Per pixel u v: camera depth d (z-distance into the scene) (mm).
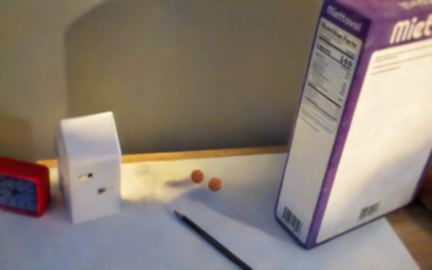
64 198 663
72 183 608
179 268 608
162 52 714
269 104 806
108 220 657
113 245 626
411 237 690
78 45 681
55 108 725
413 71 560
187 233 653
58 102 721
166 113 772
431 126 645
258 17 718
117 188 641
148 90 743
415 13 508
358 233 684
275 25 731
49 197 659
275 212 682
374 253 659
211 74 752
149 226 656
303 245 649
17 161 639
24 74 686
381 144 605
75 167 598
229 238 654
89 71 705
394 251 666
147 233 646
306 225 634
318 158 586
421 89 587
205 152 788
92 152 605
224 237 654
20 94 701
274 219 688
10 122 721
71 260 602
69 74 701
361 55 502
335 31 521
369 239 678
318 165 589
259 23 724
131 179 722
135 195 697
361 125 563
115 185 637
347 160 586
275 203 713
